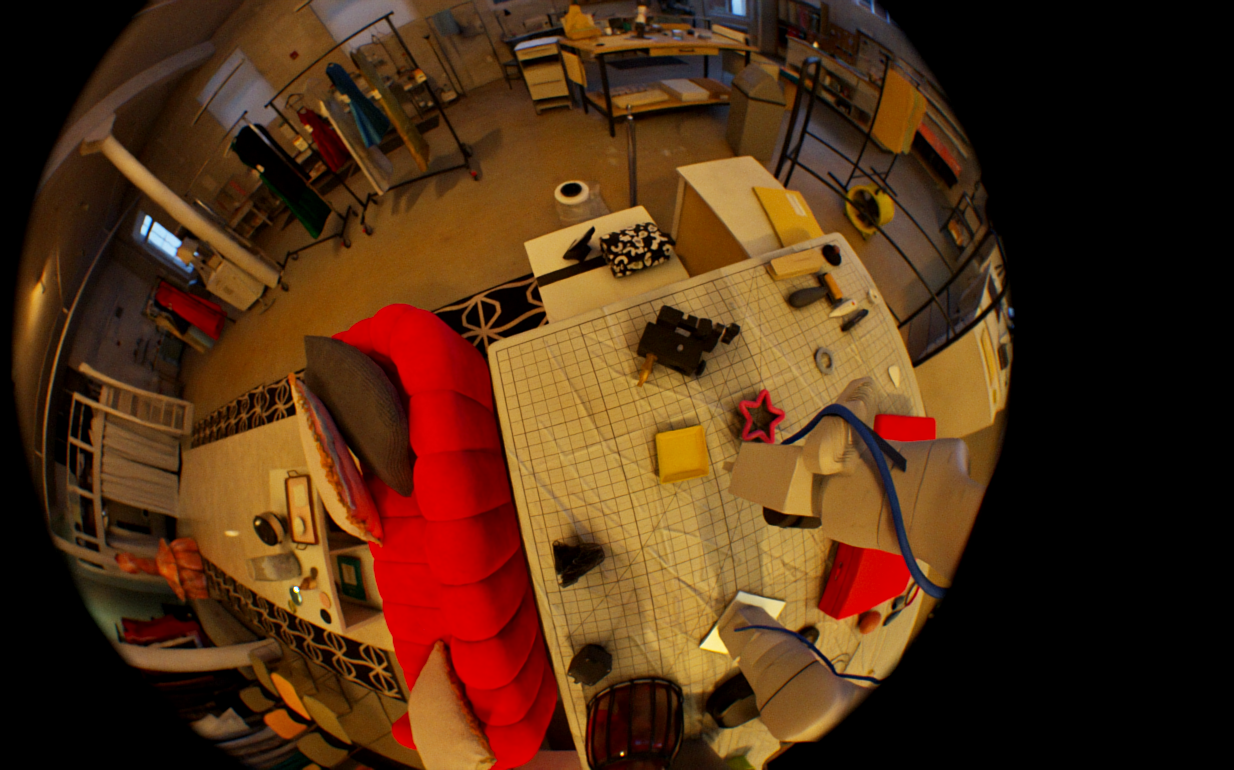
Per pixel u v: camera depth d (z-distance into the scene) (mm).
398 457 912
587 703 247
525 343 587
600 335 544
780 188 667
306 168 4302
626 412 475
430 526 782
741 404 384
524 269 1850
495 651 570
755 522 319
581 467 463
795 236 584
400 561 1009
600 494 435
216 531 1976
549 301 956
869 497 61
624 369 505
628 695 213
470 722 349
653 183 1818
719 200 731
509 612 730
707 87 1701
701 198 796
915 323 668
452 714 390
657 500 400
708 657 228
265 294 3267
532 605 954
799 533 271
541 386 543
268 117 3020
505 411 545
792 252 457
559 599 376
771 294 450
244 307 3179
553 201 2024
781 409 353
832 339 364
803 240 570
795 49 1282
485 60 3433
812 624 154
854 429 88
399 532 1051
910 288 732
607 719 170
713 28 1209
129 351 3328
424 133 3467
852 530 65
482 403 1257
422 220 2447
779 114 1120
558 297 951
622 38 1432
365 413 938
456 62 3375
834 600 139
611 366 515
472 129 3007
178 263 4596
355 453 1062
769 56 2420
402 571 977
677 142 1929
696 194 815
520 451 507
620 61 3026
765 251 622
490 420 1312
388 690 912
